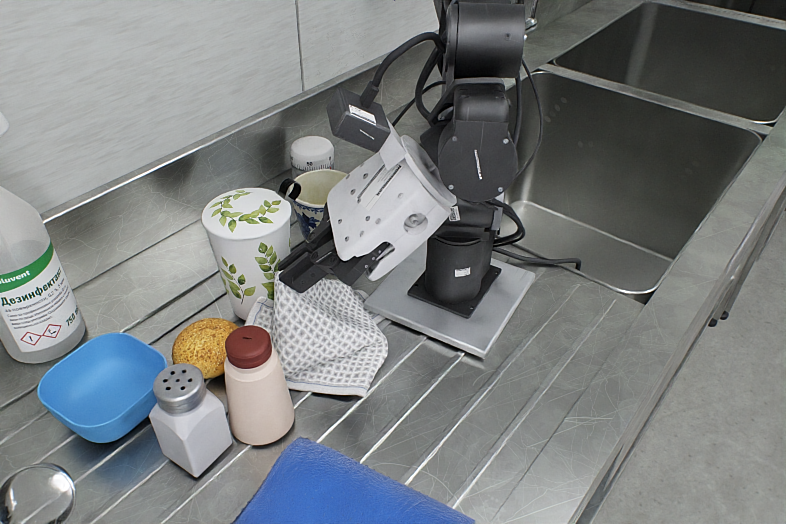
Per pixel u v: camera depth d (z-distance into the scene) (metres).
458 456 0.577
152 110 0.747
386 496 0.517
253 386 0.538
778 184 0.971
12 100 0.620
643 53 1.654
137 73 0.713
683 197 1.190
